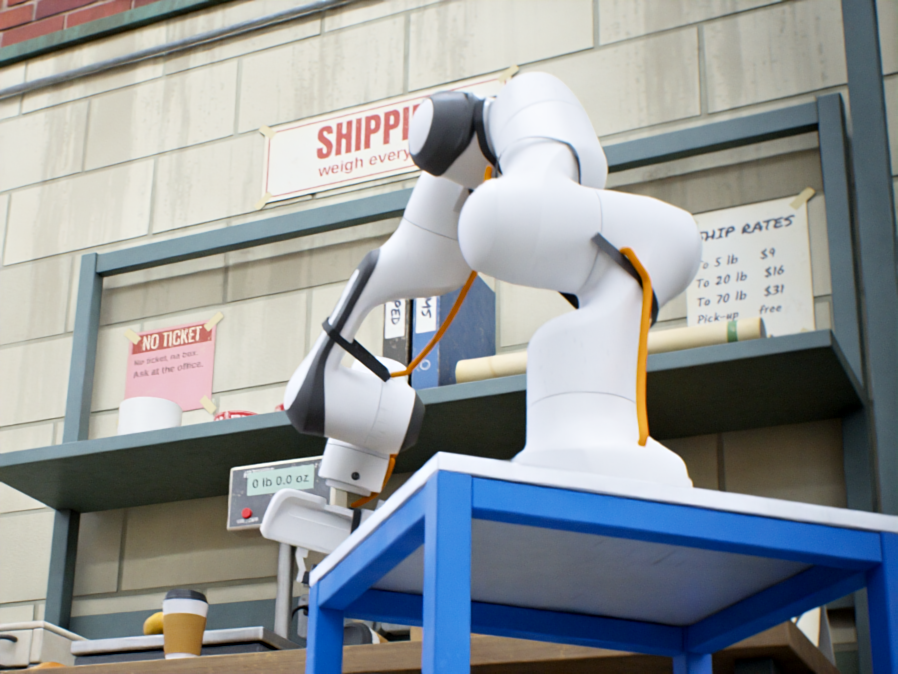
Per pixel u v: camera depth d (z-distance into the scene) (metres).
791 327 2.882
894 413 2.019
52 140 3.949
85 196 3.831
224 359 3.471
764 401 2.707
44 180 3.915
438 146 1.973
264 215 3.551
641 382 1.608
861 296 2.842
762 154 3.024
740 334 2.600
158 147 3.771
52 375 3.693
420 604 1.748
